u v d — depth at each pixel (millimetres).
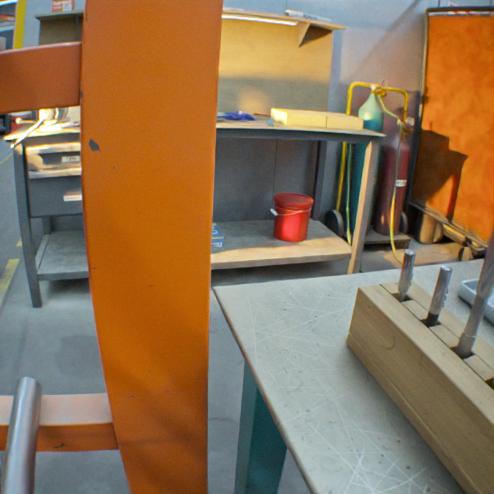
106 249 310
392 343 288
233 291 434
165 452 417
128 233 311
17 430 326
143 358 359
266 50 2395
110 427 401
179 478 443
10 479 271
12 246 2623
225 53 2339
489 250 221
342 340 361
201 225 325
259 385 305
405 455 235
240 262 2221
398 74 2732
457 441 213
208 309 358
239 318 387
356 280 471
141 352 356
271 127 1921
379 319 304
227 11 2069
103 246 309
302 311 404
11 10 10732
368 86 2639
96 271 315
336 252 2392
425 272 500
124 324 340
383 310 301
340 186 2885
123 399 372
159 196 306
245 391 456
